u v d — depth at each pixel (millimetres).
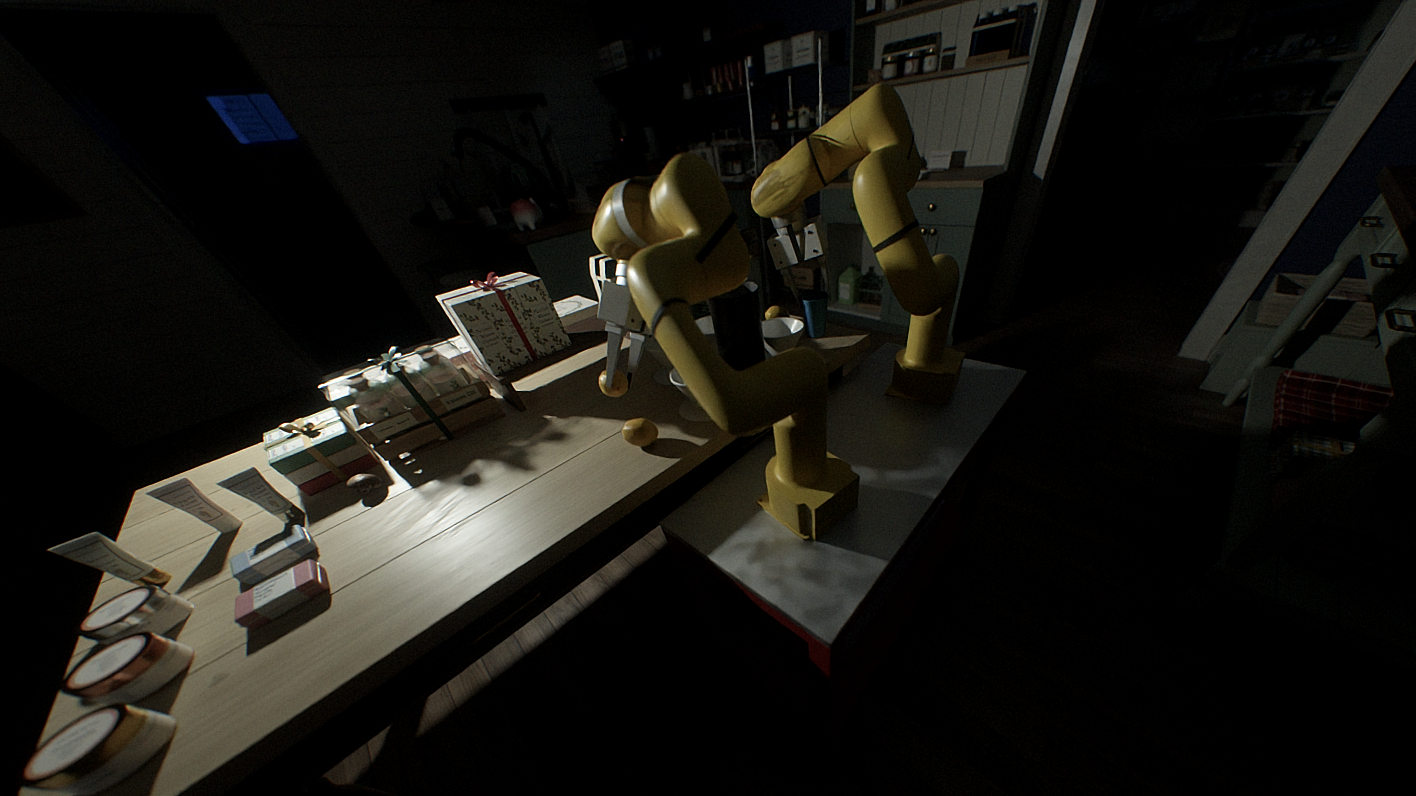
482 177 3482
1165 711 996
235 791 467
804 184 725
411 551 607
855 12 2129
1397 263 995
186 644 524
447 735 1136
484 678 1249
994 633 1184
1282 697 992
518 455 770
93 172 2281
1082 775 923
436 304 3607
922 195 2150
